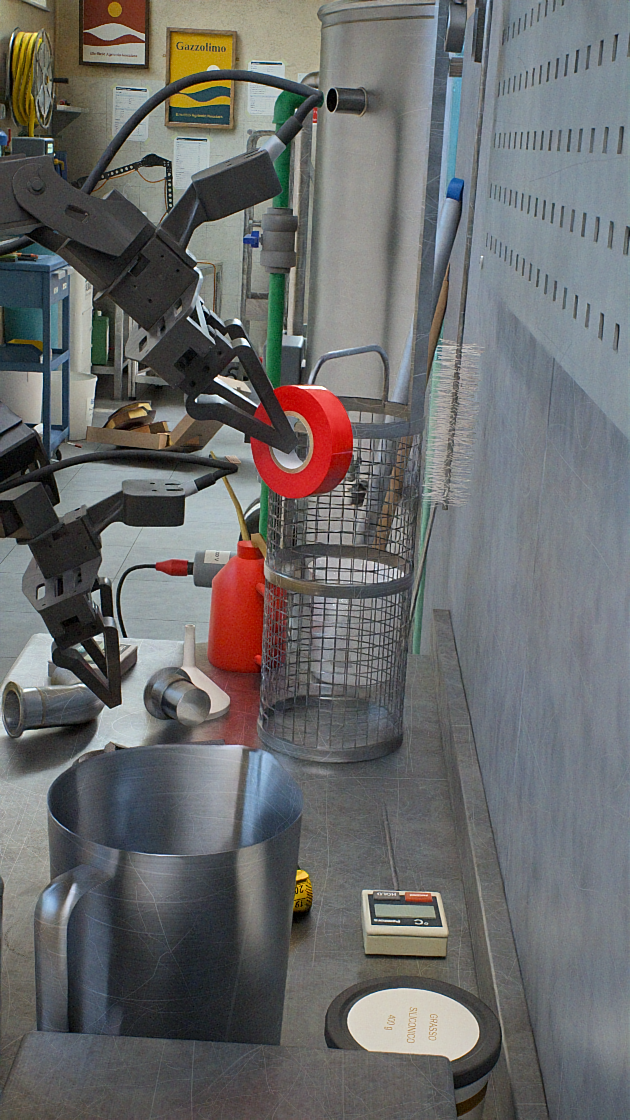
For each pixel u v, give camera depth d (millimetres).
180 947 764
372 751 1301
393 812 1203
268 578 1291
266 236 2257
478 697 1221
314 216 2513
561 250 760
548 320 794
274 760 868
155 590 4770
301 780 1254
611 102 635
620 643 641
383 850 1138
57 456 6369
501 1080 815
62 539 1127
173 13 8449
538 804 855
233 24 8456
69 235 842
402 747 1333
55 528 1123
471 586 1335
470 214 944
